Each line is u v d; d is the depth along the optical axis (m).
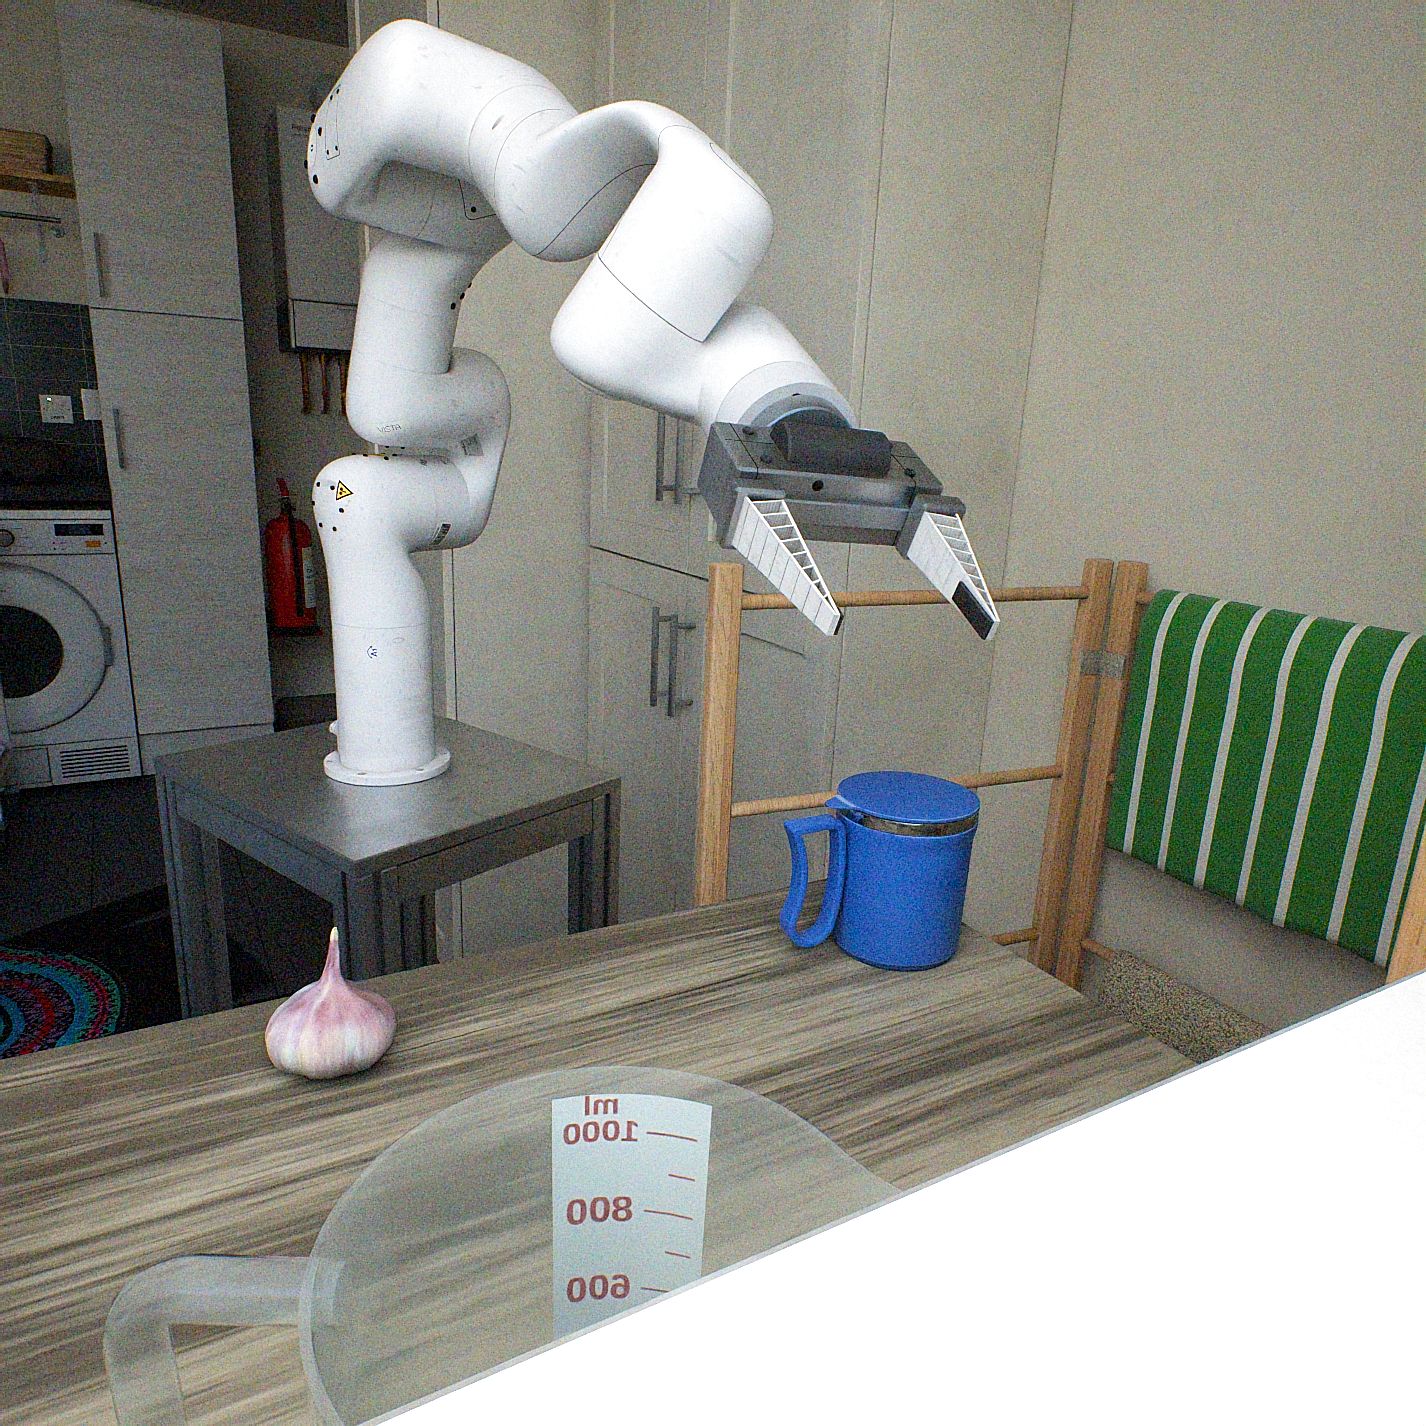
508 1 1.748
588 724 2.154
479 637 2.017
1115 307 1.300
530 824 0.972
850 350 1.282
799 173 1.350
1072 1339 0.115
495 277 1.855
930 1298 0.119
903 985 0.597
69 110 2.813
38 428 3.443
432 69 0.646
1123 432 1.308
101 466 3.561
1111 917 1.401
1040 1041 0.547
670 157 0.523
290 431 3.840
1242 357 1.162
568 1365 0.109
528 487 1.988
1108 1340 0.115
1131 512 1.309
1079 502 1.378
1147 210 1.247
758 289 1.460
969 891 1.642
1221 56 1.149
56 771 3.212
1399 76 0.997
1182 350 1.226
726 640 1.069
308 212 3.413
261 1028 0.526
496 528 1.977
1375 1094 0.162
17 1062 0.490
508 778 1.032
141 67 2.868
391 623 0.969
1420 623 1.030
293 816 0.909
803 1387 0.107
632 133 0.571
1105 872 1.403
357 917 0.838
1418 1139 0.151
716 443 0.501
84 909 2.483
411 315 0.862
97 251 2.892
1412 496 1.024
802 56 1.320
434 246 0.847
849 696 1.419
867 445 0.503
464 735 1.166
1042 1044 0.544
